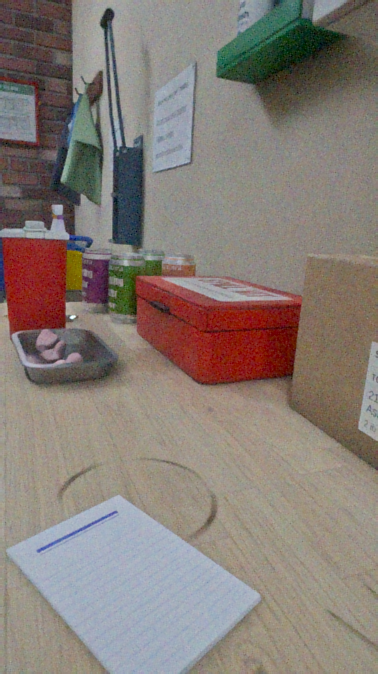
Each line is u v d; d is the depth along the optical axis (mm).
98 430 400
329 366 409
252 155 805
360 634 211
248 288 649
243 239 849
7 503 293
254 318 525
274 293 617
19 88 2587
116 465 345
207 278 740
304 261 678
